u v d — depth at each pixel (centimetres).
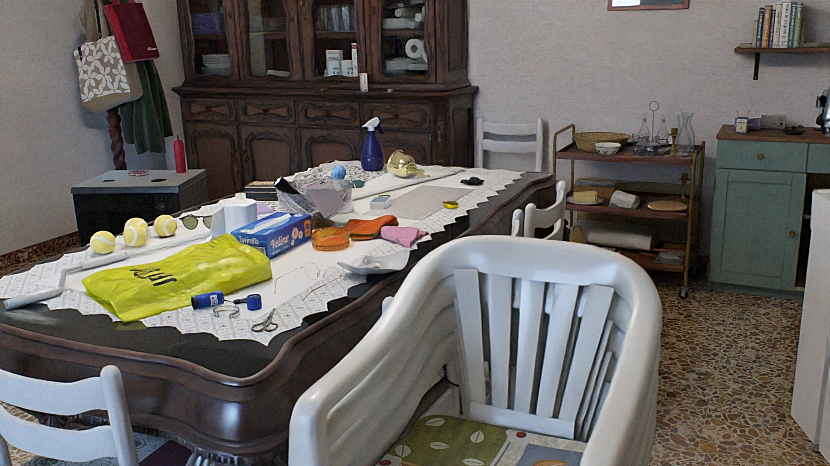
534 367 152.1
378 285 188.2
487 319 159.0
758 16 388.3
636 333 133.3
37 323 171.3
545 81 444.2
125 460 147.0
